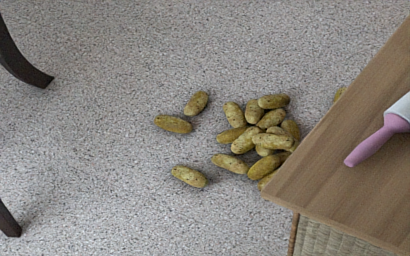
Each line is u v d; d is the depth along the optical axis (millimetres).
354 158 1254
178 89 2401
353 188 1266
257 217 2190
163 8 2553
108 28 2520
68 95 2401
